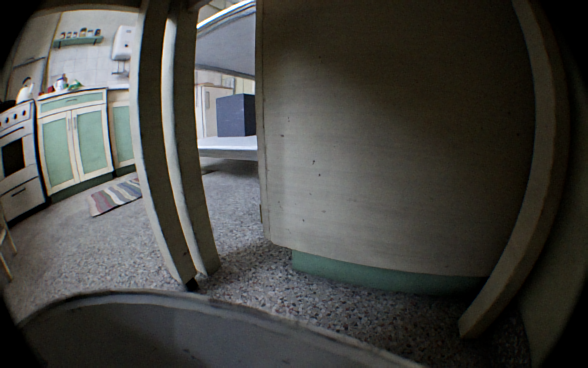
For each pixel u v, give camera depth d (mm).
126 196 839
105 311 59
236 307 75
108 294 64
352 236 312
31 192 404
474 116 173
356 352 54
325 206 317
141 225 577
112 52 1105
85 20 567
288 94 285
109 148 1104
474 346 135
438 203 233
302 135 297
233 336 77
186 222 347
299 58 258
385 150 250
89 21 626
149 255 428
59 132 628
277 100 296
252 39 918
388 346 212
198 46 888
